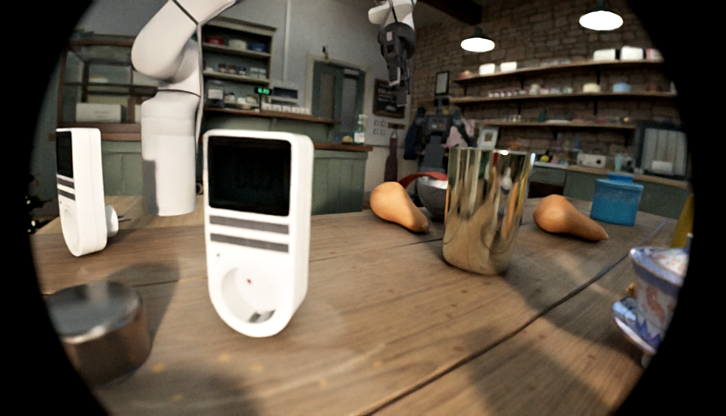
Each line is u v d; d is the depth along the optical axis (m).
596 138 2.695
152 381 0.132
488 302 0.243
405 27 0.582
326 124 1.849
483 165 0.272
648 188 1.859
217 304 0.180
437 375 0.160
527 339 0.192
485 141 3.815
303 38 3.791
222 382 0.140
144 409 0.114
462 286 0.271
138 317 0.141
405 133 5.046
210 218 0.170
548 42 3.017
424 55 4.661
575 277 0.301
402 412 0.132
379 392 0.144
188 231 0.365
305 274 0.189
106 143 1.238
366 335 0.191
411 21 0.605
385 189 0.466
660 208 1.788
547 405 0.134
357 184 2.062
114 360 0.123
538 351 0.179
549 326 0.208
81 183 0.236
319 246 0.350
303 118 1.673
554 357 0.173
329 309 0.219
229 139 0.159
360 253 0.337
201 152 1.483
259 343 0.174
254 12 3.395
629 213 0.577
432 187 0.483
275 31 3.581
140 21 2.773
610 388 0.140
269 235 0.165
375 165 4.779
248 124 1.597
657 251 0.160
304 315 0.208
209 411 0.121
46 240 0.275
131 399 0.117
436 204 0.489
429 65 4.584
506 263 0.296
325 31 3.931
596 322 0.212
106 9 2.539
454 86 4.199
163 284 0.229
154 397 0.122
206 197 0.168
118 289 0.152
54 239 0.283
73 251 0.254
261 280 0.190
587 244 0.429
